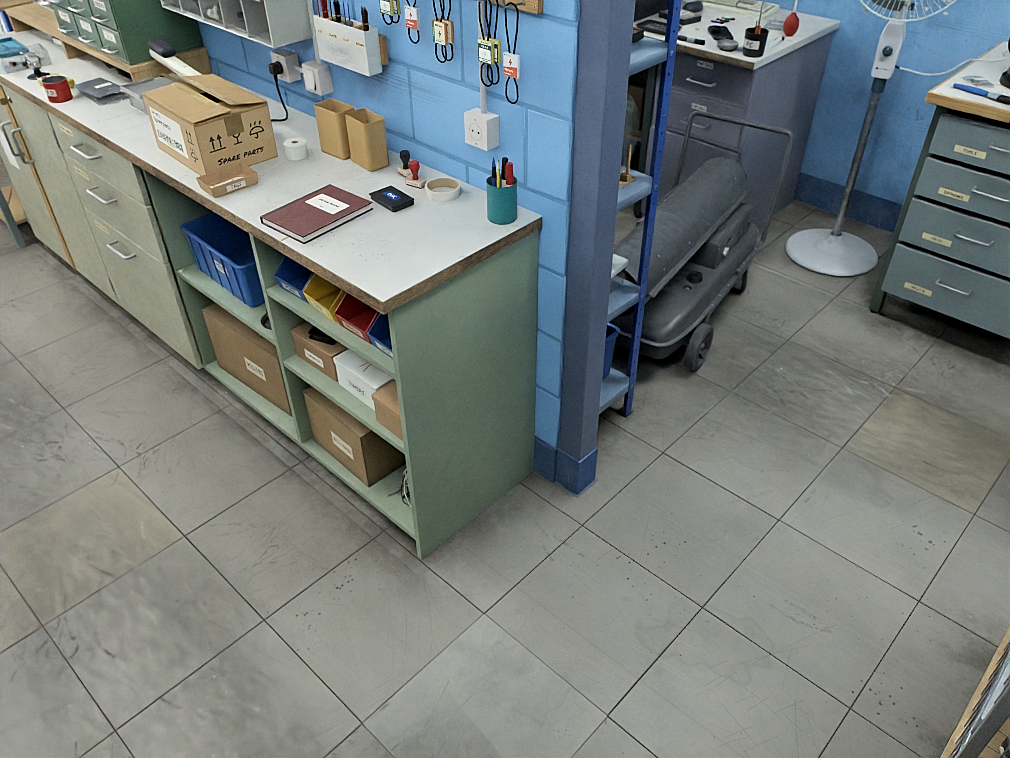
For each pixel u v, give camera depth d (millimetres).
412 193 2014
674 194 2871
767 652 1992
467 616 2079
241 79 2611
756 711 1873
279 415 2556
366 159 2094
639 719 1861
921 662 1965
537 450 2409
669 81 1976
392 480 2333
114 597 2135
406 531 2200
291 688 1929
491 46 1699
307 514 2351
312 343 2164
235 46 2538
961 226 2706
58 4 2691
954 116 2570
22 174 3159
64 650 2015
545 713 1875
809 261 3357
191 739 1835
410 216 1921
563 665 1969
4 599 2134
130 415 2695
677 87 3245
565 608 2095
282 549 2253
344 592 2141
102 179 2520
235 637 2039
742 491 2403
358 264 1754
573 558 2220
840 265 3324
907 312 3111
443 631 2046
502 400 2166
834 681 1929
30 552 2254
